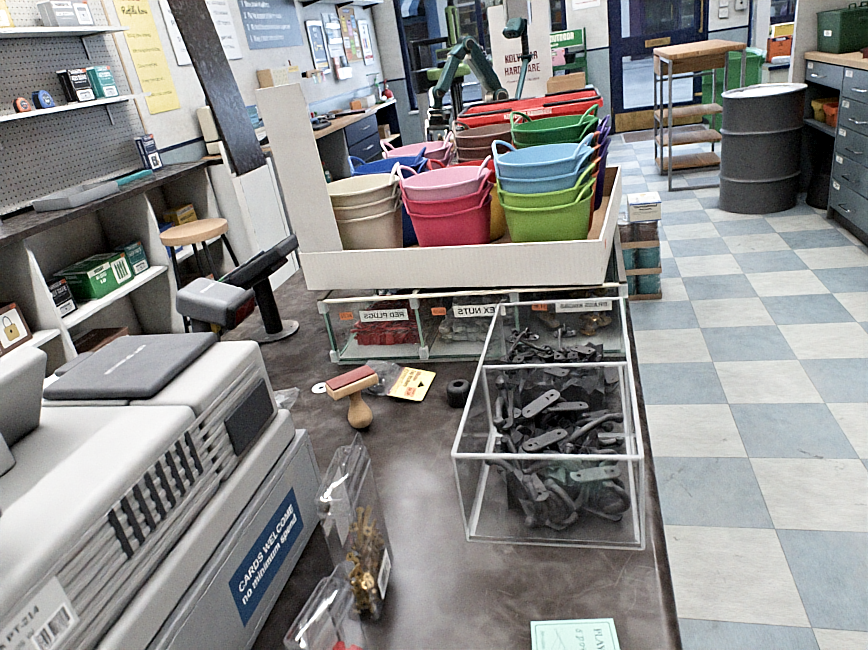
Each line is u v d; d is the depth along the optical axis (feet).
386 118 23.127
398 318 3.014
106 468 1.335
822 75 11.900
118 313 10.385
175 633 1.402
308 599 1.827
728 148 12.843
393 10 23.801
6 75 8.652
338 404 2.835
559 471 1.942
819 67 12.034
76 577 1.188
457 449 2.386
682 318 9.129
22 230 7.522
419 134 25.487
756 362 7.747
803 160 13.519
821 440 6.254
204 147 13.108
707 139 16.461
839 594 4.664
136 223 9.950
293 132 2.781
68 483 1.304
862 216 10.431
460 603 1.732
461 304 3.403
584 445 2.099
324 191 2.880
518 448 2.090
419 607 1.741
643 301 9.863
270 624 1.765
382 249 2.938
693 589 4.895
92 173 10.056
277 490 1.861
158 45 11.832
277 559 1.840
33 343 7.727
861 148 10.340
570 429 2.152
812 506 5.485
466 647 1.604
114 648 1.250
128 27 10.230
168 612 1.405
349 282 3.074
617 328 3.047
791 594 4.725
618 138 23.064
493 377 2.846
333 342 3.144
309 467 2.069
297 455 1.992
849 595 4.644
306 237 3.038
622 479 2.093
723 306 9.282
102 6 10.431
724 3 21.230
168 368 1.677
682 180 16.228
